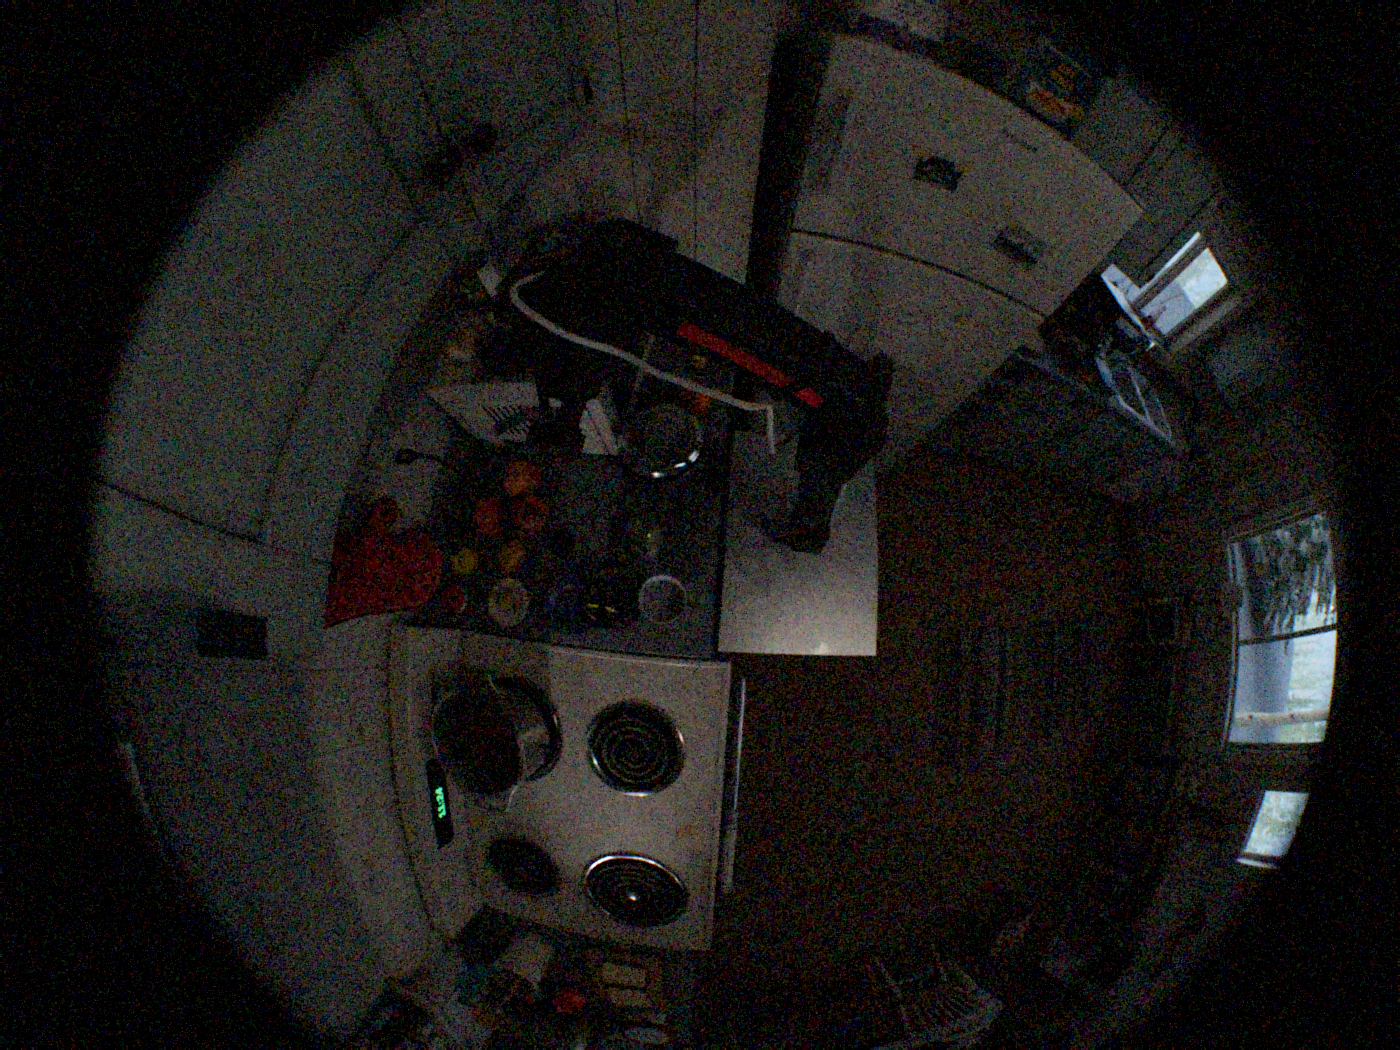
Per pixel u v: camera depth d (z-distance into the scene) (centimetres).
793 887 133.2
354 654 40.5
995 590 167.5
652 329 23.6
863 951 120.2
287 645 12.2
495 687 58.3
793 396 27.0
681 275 20.5
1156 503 161.4
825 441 30.0
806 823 141.5
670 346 81.7
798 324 23.8
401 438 49.7
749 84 27.0
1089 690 156.5
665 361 80.6
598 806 61.1
